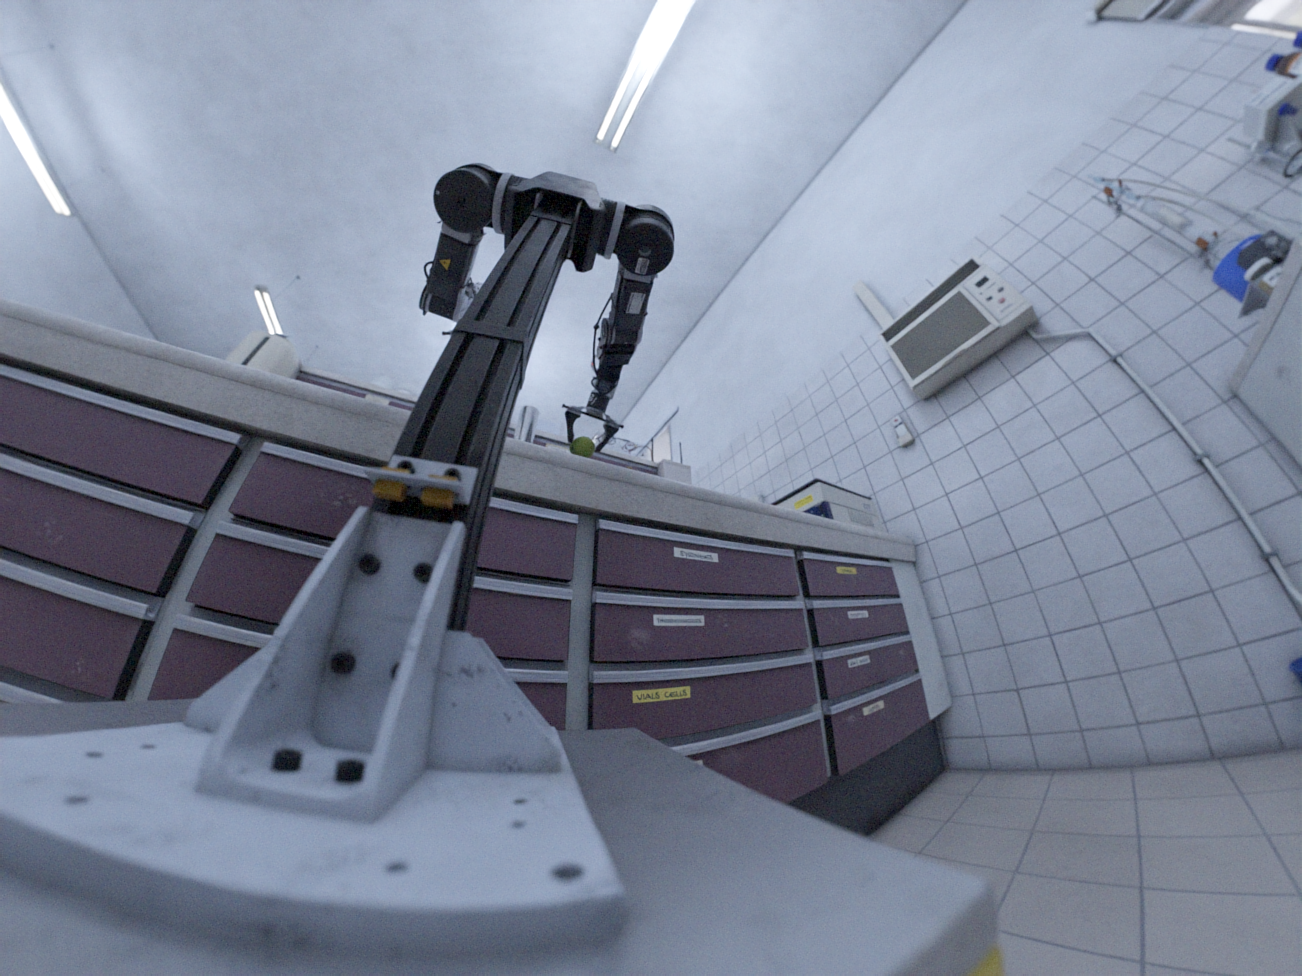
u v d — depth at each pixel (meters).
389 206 2.264
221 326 2.822
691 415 3.248
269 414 0.374
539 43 1.500
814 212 2.249
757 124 1.995
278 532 0.347
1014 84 0.941
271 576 0.310
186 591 0.253
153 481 0.258
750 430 2.401
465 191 0.412
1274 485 0.316
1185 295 0.507
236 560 0.292
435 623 0.134
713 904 0.055
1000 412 1.024
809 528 0.889
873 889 0.051
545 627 0.473
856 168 1.907
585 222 0.475
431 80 1.571
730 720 0.531
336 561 0.128
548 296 0.398
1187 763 0.328
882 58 1.510
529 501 0.578
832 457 1.726
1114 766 0.461
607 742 0.231
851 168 1.951
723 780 0.143
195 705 0.084
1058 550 0.772
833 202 2.075
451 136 1.917
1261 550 0.324
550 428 1.331
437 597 0.136
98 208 1.318
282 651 0.089
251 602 0.284
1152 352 0.595
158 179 1.413
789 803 0.563
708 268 3.076
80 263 1.443
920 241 1.432
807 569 0.835
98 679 0.149
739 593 0.687
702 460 2.883
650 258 0.534
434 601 0.131
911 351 1.286
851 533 0.990
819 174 2.265
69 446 0.196
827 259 2.048
